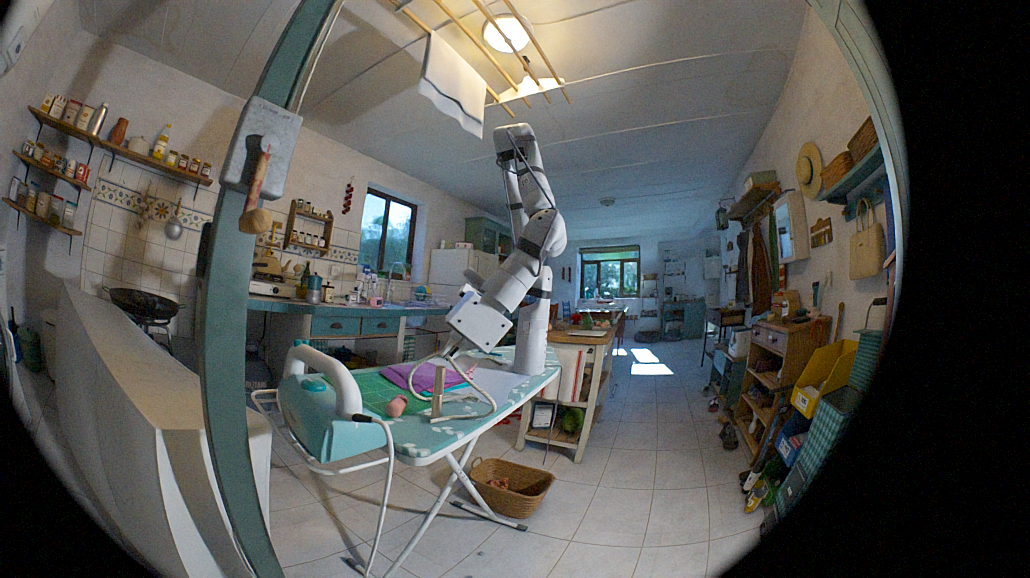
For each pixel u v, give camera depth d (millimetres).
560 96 1682
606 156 2366
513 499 776
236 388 277
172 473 183
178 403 342
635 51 1174
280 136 346
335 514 686
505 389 606
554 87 1267
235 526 162
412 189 3389
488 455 1370
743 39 758
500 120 2072
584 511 683
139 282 1178
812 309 525
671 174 2472
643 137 1947
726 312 1909
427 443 343
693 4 755
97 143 912
